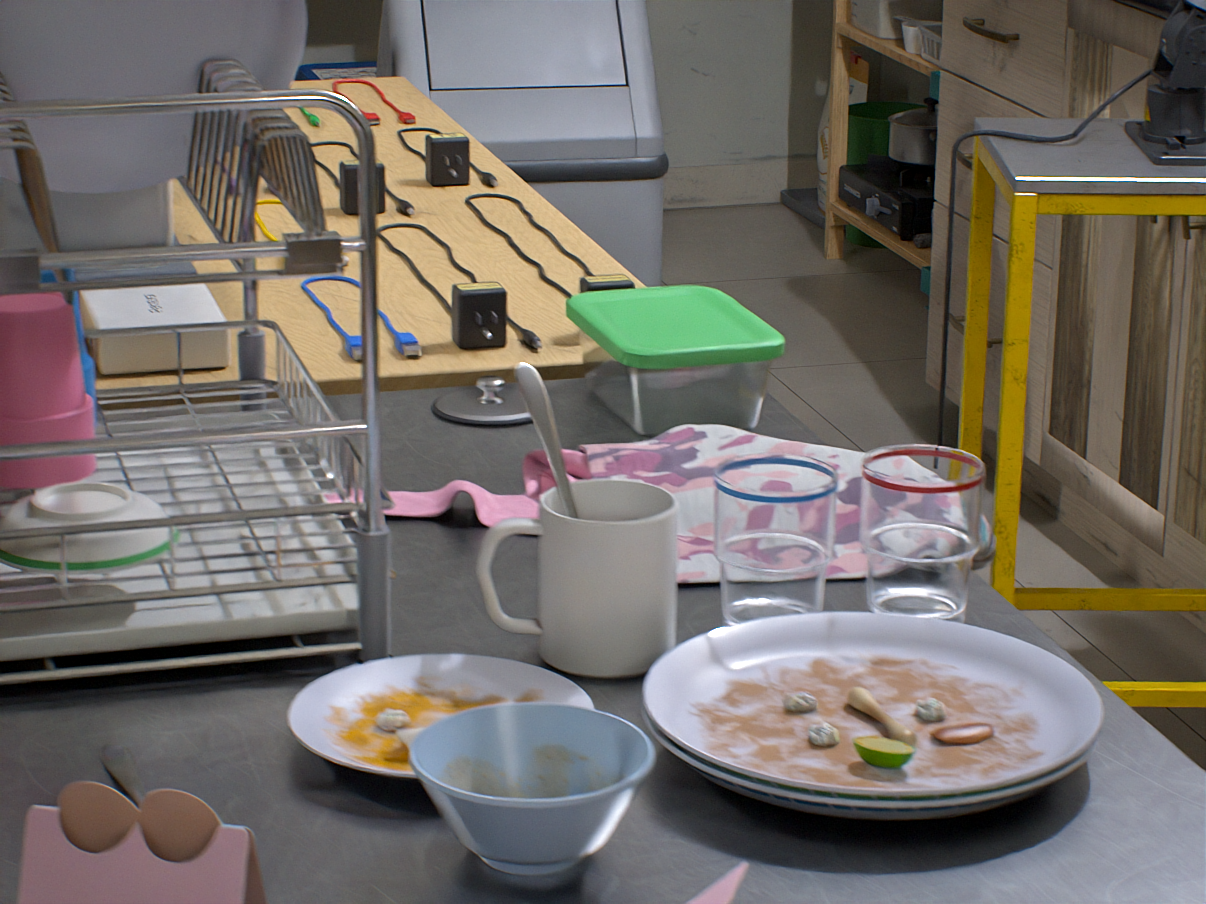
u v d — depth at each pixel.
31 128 1.808
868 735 1.541
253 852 1.307
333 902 1.377
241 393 1.995
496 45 3.811
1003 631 1.722
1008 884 1.404
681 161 6.235
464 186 2.838
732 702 1.581
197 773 1.516
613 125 3.788
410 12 3.812
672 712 1.553
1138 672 3.771
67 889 1.306
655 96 3.824
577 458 1.960
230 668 1.653
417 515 1.899
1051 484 4.353
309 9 5.913
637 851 1.433
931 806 1.434
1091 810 1.485
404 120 3.119
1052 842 1.449
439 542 1.859
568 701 1.577
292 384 1.951
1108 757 1.549
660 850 1.435
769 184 6.299
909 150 5.602
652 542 1.624
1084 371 4.063
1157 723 3.612
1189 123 3.126
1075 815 1.479
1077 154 3.125
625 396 2.170
